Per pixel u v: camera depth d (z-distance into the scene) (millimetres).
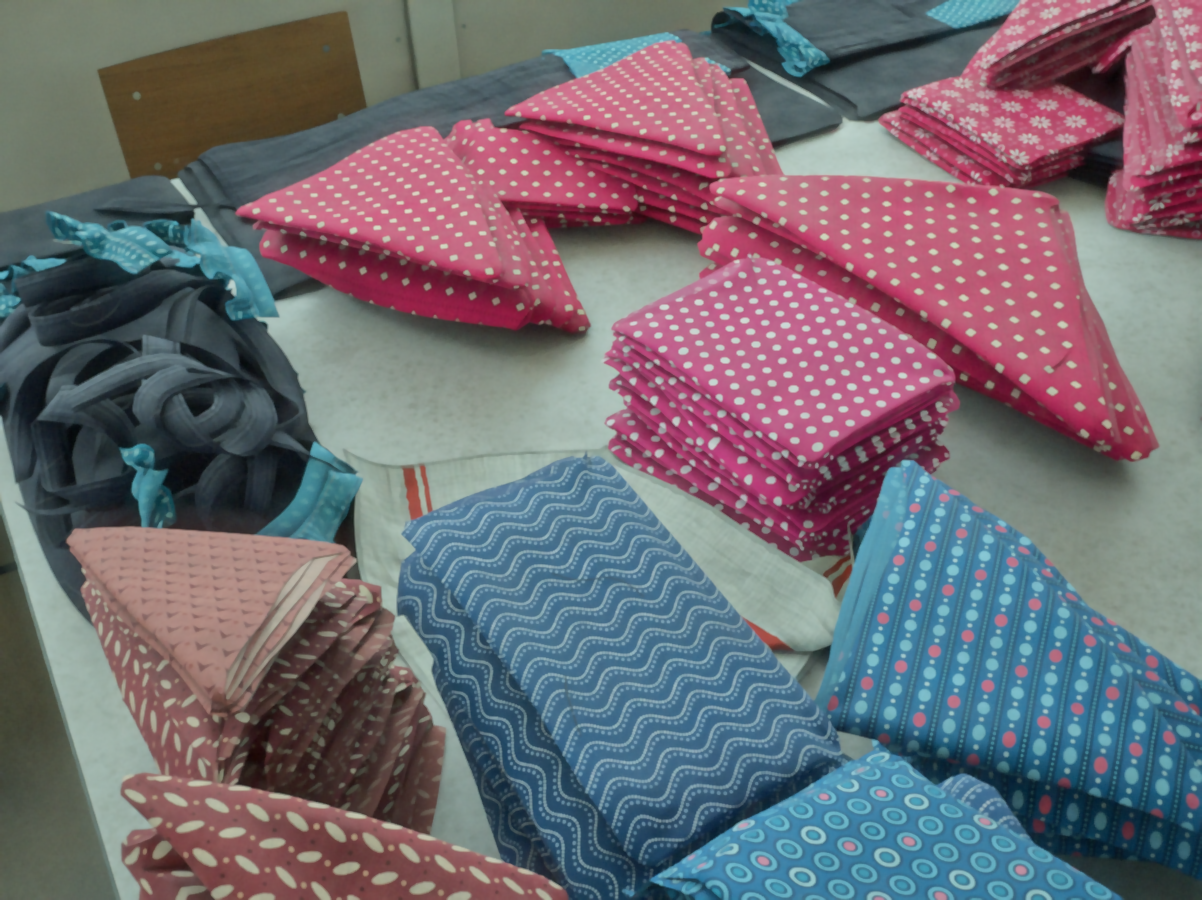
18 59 1977
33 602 913
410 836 491
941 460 911
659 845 551
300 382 1106
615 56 1545
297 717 619
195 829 456
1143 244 1231
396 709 752
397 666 795
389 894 473
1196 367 1077
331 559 669
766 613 865
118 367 896
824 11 1655
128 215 1326
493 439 1037
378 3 2206
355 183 1186
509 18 2340
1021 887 478
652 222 1297
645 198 1260
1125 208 1256
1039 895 475
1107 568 901
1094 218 1272
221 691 542
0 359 1101
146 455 856
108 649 688
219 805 468
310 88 2081
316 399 1087
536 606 629
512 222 1221
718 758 582
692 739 587
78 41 2005
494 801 694
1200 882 713
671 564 660
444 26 2270
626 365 956
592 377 1097
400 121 1419
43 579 931
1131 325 1128
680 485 942
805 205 1065
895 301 1021
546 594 635
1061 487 968
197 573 639
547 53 1557
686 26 2534
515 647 606
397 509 968
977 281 987
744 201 1076
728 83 1391
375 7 2207
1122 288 1174
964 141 1337
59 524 924
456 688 634
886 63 1550
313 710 635
